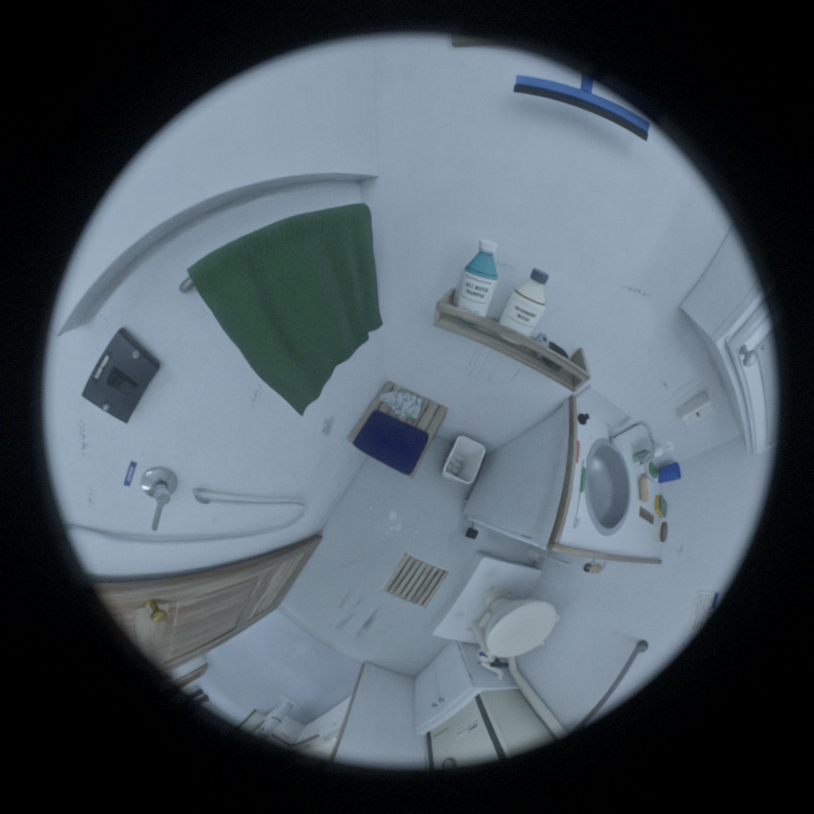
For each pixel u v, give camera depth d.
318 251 0.207
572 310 0.242
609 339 0.218
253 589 0.279
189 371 0.134
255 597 0.275
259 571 0.315
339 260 0.256
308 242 0.176
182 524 0.109
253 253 0.120
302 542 0.649
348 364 0.573
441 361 0.618
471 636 0.398
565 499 0.252
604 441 0.325
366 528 0.912
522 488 0.472
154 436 0.080
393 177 0.173
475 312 0.329
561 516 0.234
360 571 0.751
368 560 0.798
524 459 0.561
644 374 0.184
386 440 0.716
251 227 0.114
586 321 0.235
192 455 0.158
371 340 0.634
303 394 0.344
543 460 0.435
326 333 0.335
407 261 0.359
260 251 0.127
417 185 0.180
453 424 0.973
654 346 0.131
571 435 0.333
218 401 0.204
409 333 0.582
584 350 0.283
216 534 0.199
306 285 0.229
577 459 0.303
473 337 0.346
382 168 0.155
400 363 0.757
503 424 0.721
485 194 0.155
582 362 0.267
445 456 1.164
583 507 0.247
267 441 0.357
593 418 0.369
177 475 0.121
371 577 0.733
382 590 0.685
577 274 0.181
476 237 0.240
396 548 0.850
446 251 0.297
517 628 0.246
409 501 1.012
